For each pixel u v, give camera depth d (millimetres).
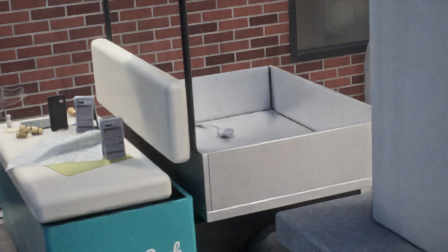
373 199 1824
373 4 1700
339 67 5794
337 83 5818
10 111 5041
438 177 1596
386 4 1659
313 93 4015
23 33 4964
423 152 1627
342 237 1776
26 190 3122
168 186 3150
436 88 1556
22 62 5000
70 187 3082
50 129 3796
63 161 3353
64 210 3019
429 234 1654
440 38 1522
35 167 3317
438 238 1628
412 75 1618
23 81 5028
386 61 1691
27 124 3878
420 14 1564
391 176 1744
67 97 5148
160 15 5244
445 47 1513
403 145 1685
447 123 1544
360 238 1766
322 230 1816
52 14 5000
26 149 3542
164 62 5324
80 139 3487
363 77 5883
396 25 1639
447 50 1509
